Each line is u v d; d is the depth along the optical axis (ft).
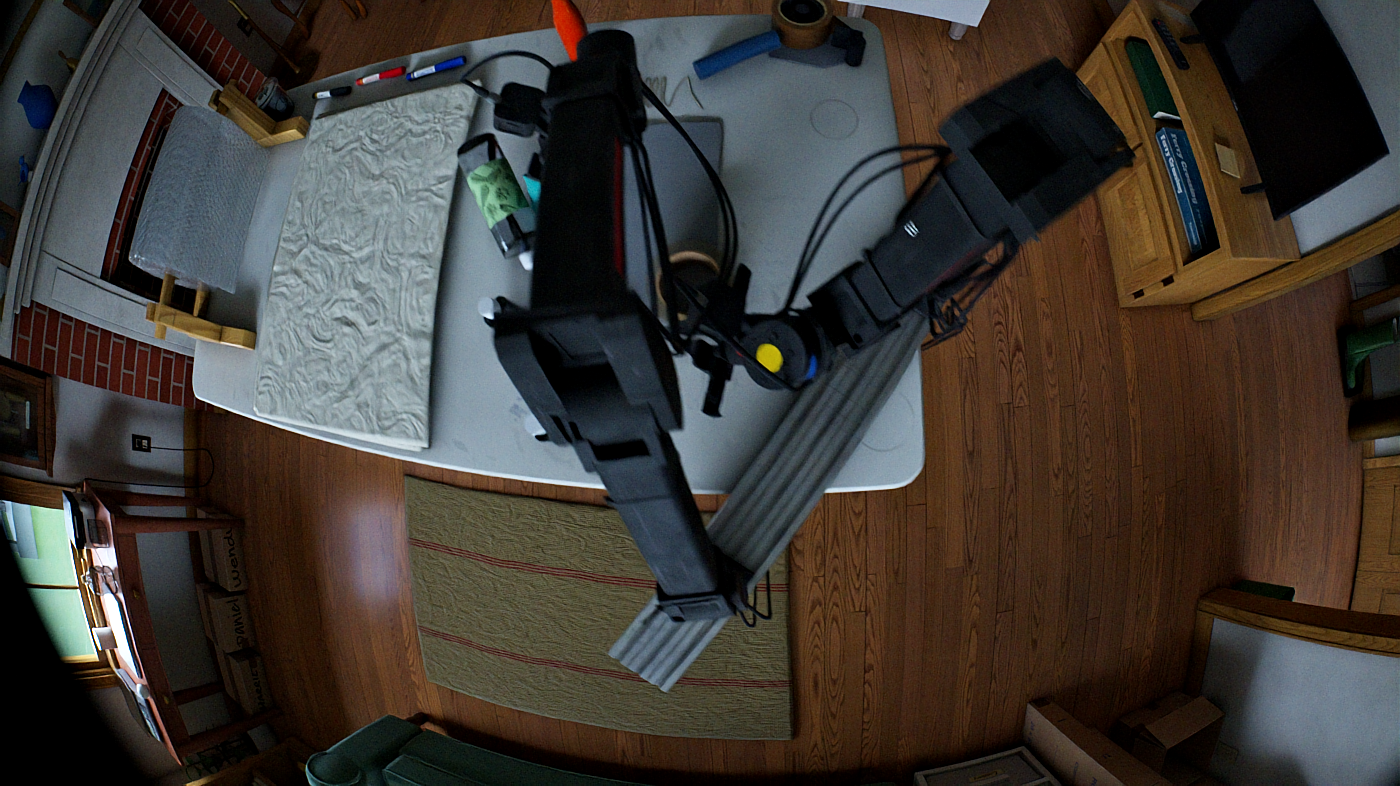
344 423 1.849
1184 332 4.709
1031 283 4.825
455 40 5.622
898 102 5.404
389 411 1.891
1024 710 3.444
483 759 2.636
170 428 3.167
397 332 2.007
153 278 3.053
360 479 3.924
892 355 2.042
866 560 4.008
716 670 3.620
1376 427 3.619
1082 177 0.843
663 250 1.268
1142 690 3.384
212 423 3.812
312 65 5.524
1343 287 5.017
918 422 2.059
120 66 1.672
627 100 1.303
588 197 0.985
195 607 2.493
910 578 3.955
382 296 2.055
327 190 2.223
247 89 4.177
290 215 2.168
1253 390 4.494
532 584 3.775
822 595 3.901
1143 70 4.270
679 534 1.158
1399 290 3.695
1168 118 4.199
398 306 2.045
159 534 2.355
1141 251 4.326
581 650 3.601
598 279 0.880
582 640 3.636
